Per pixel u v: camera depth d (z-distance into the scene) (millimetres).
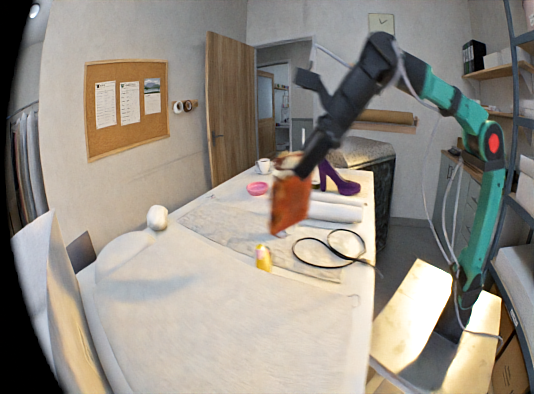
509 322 406
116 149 1047
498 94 1147
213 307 280
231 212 799
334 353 219
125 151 1151
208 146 2046
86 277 271
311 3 2256
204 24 1864
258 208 845
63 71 424
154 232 605
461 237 1287
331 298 314
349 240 619
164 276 318
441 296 420
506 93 995
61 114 477
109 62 861
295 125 4093
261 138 4871
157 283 295
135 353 146
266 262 463
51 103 355
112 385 95
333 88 2400
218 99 2093
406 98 2085
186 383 148
